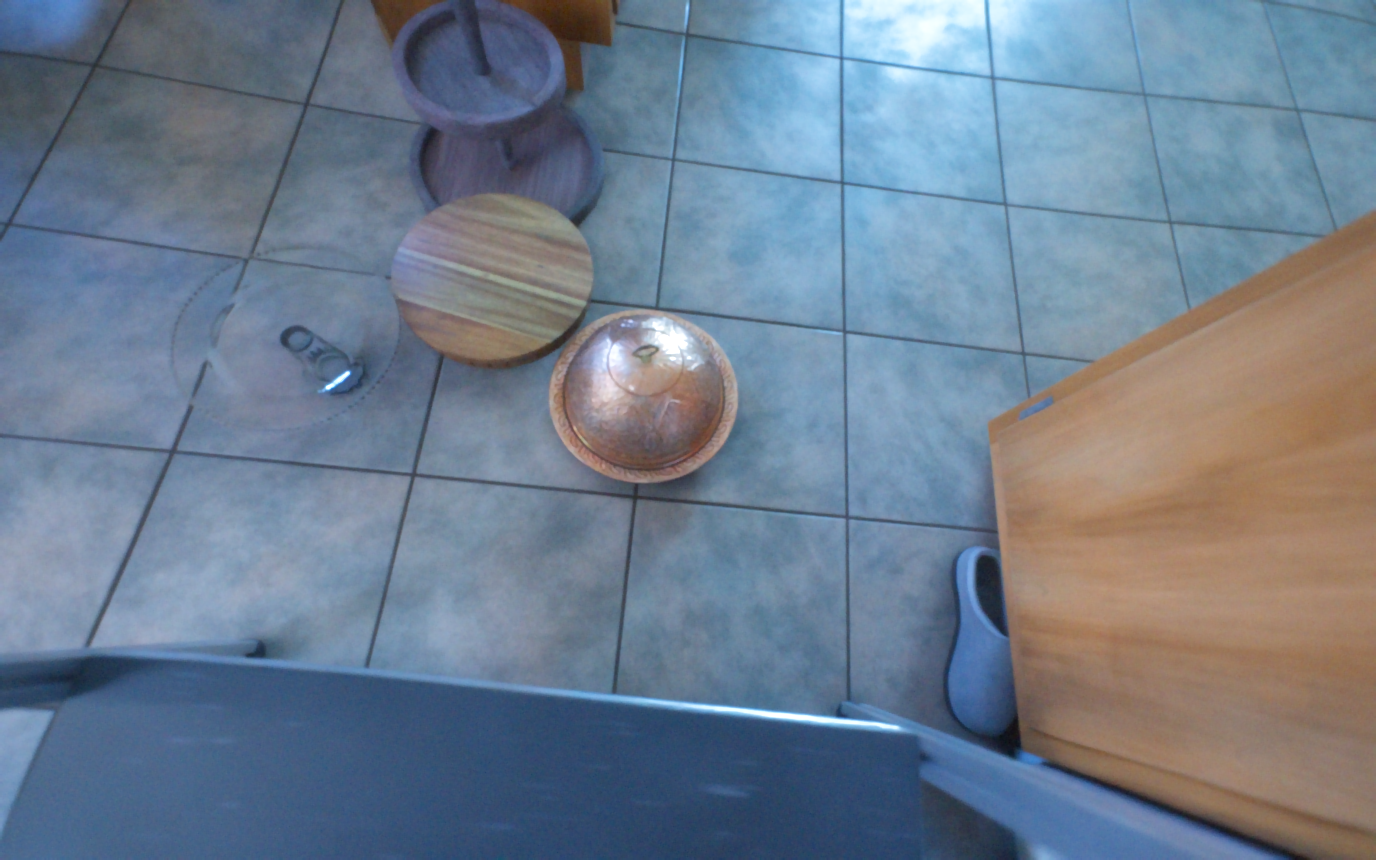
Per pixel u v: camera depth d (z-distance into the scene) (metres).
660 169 0.996
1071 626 0.592
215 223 0.879
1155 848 0.291
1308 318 0.414
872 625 0.780
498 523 0.776
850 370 0.904
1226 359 0.465
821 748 0.512
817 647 0.764
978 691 0.715
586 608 0.752
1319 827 0.389
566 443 0.768
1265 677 0.417
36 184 0.870
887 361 0.915
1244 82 1.197
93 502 0.738
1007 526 0.712
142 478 0.752
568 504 0.794
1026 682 0.650
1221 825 0.472
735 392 0.816
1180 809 0.478
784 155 1.033
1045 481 0.652
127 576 0.714
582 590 0.759
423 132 0.937
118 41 0.964
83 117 0.913
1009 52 1.171
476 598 0.743
